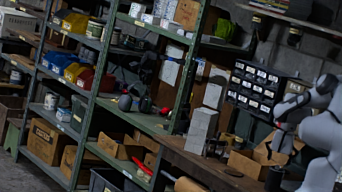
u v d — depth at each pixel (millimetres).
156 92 5113
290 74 4150
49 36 6232
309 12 4017
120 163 4666
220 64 4604
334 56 3910
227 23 4466
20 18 6489
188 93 4472
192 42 4135
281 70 4209
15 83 6682
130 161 4767
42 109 5576
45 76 5838
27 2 6894
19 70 6753
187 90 4187
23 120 5709
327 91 2928
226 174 3648
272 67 4268
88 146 4919
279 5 3943
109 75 5240
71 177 5052
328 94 2951
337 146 2668
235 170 3768
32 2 6811
